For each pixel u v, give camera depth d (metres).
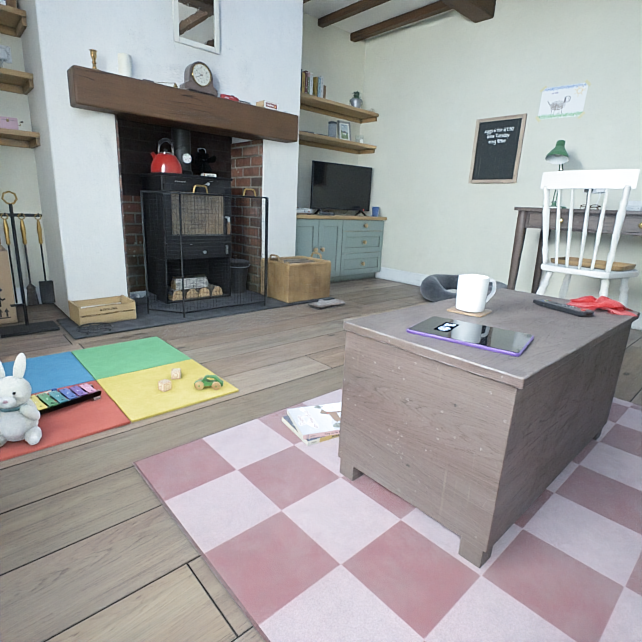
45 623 0.699
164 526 0.921
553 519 0.987
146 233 2.945
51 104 2.150
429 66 3.638
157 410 1.407
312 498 1.023
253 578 0.796
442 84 3.572
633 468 1.205
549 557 0.876
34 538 0.873
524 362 0.780
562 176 2.096
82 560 0.825
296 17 2.978
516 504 0.879
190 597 0.758
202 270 3.324
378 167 4.203
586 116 2.834
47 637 0.677
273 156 3.109
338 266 3.916
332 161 4.153
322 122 3.963
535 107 3.061
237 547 0.867
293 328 2.454
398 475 0.960
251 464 1.146
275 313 2.772
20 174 2.525
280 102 3.046
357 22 3.715
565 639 0.705
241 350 2.048
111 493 1.017
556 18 2.882
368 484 1.084
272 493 1.034
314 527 0.930
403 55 3.812
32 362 1.759
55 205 2.302
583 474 1.166
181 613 0.728
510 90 3.173
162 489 1.030
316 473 1.120
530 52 3.033
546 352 0.843
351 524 0.944
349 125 4.057
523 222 2.733
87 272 2.441
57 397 1.386
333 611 0.738
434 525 0.952
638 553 0.896
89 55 2.212
